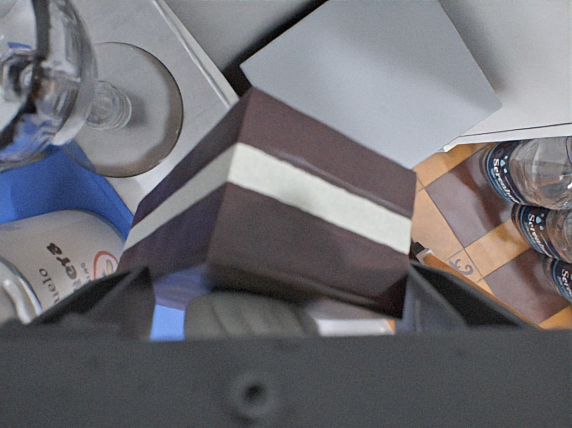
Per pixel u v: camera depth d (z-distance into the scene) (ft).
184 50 0.829
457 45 1.993
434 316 0.289
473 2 1.906
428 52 1.997
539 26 1.630
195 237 0.296
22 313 0.555
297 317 0.329
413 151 2.059
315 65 2.003
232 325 0.312
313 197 0.314
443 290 0.349
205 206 0.303
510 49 1.876
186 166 0.411
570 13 1.460
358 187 0.337
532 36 1.699
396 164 0.366
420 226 3.703
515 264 3.751
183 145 0.854
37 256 0.601
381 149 2.057
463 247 3.731
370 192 0.343
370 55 1.998
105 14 0.820
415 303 0.329
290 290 0.296
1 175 0.853
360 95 2.023
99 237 0.786
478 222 3.700
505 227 3.706
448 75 2.011
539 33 1.654
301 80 2.012
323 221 0.314
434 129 2.045
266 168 0.298
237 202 0.279
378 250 0.335
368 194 0.342
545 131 2.032
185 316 0.342
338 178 0.329
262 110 0.304
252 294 0.340
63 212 0.815
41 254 0.612
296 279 0.291
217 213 0.273
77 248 0.700
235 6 1.538
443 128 2.044
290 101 2.025
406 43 1.991
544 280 3.771
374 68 2.006
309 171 0.317
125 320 0.326
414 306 0.332
